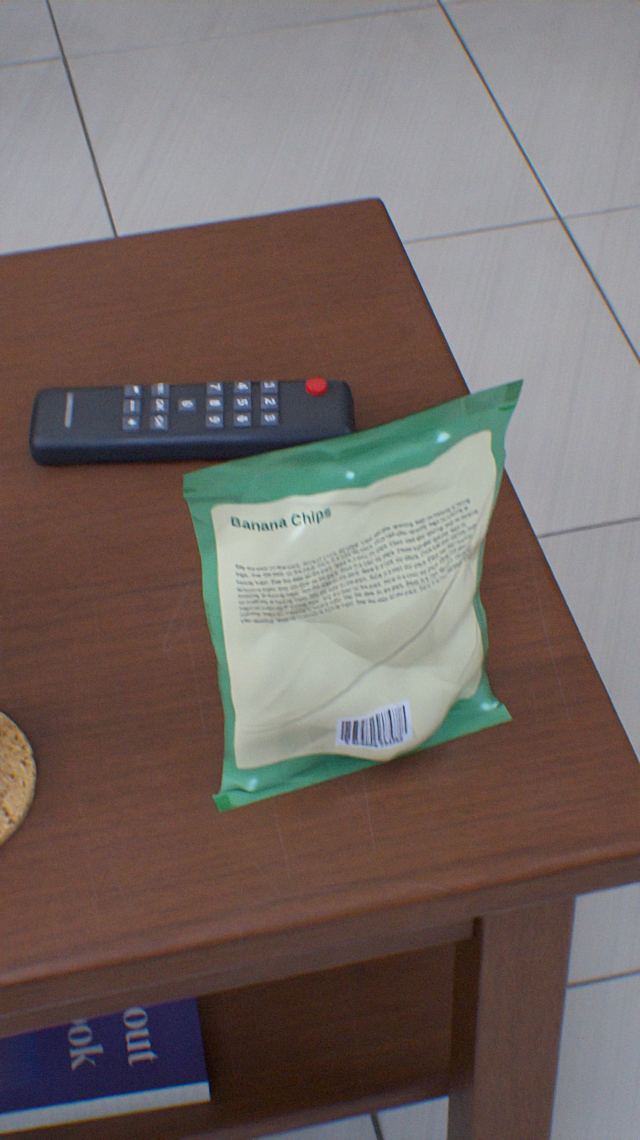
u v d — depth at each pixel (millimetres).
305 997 1167
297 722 879
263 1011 1161
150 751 929
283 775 909
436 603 861
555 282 1865
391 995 1167
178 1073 1113
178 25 2197
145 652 972
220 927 861
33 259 1194
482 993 989
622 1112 1269
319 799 908
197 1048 1123
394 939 958
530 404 1746
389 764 921
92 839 894
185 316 1153
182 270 1184
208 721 941
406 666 883
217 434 1053
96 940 857
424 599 851
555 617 983
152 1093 1107
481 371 1778
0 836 890
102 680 960
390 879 876
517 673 958
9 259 1195
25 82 2122
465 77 2113
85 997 864
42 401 1072
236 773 908
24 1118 1104
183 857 887
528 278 1870
